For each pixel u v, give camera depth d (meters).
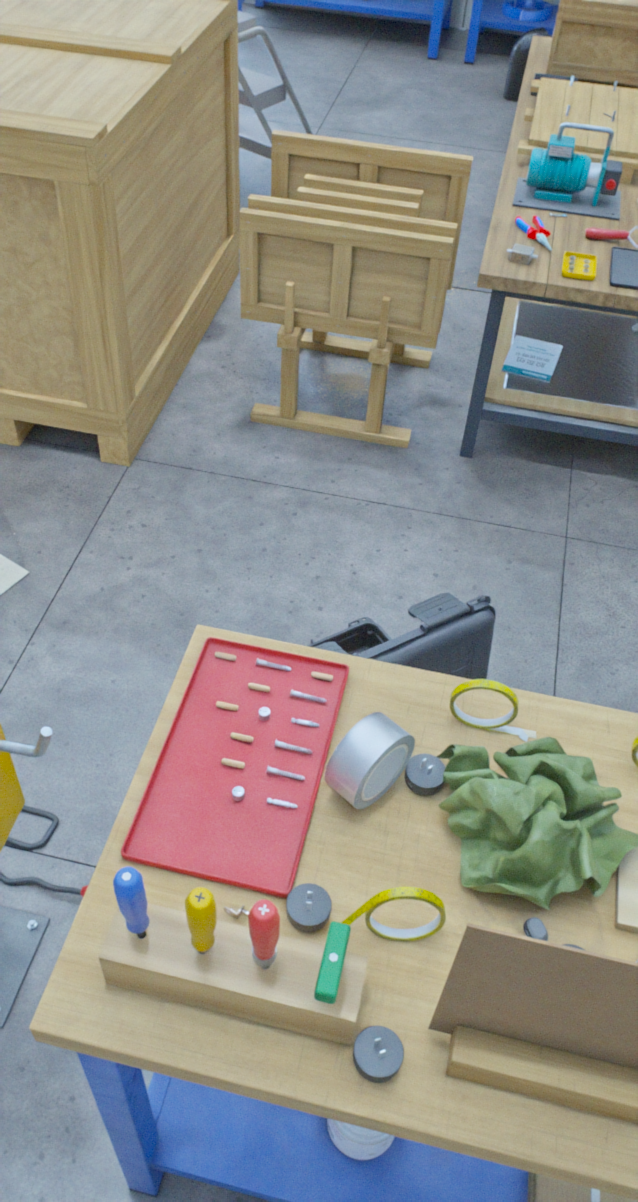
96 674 2.391
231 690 1.361
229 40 3.054
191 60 2.751
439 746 1.314
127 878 0.957
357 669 1.398
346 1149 1.510
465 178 2.771
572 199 2.828
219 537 2.734
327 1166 1.525
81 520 2.760
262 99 3.623
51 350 2.709
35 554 2.662
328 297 2.777
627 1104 0.976
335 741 1.313
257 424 3.088
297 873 1.181
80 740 2.260
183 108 2.827
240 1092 1.038
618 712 1.363
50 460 2.932
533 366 2.997
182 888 1.163
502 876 1.160
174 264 3.018
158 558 2.669
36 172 2.316
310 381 3.256
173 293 3.062
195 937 0.988
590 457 3.037
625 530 2.815
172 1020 1.059
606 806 1.213
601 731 1.340
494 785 1.161
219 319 3.492
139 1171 1.532
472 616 1.900
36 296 2.593
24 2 2.902
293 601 2.580
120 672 2.398
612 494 2.921
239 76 3.467
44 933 1.947
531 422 2.875
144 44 2.640
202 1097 1.586
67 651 2.437
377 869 1.188
